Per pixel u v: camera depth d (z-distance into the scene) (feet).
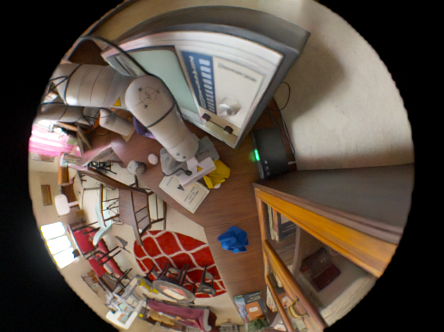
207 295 3.961
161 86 0.400
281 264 0.798
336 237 0.230
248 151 1.623
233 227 1.563
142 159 1.617
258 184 1.335
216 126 1.030
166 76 0.632
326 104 0.716
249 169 1.611
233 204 1.588
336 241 0.223
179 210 1.582
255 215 1.579
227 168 1.568
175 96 0.953
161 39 0.218
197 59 0.326
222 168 1.529
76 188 2.119
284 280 0.637
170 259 4.127
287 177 1.252
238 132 0.894
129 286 3.823
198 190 1.503
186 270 3.736
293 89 1.132
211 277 3.682
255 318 0.960
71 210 2.927
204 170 0.789
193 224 4.263
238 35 0.167
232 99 0.504
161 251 4.149
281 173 1.461
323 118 0.839
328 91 0.606
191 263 4.124
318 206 0.373
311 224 0.420
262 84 0.323
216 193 1.595
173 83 0.715
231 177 1.606
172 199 1.590
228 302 3.932
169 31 0.179
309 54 0.522
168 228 4.247
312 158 1.211
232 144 1.345
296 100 1.178
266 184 1.193
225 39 0.191
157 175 1.606
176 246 4.173
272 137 1.484
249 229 1.569
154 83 0.361
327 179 0.625
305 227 0.466
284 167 1.465
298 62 0.758
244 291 1.481
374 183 0.178
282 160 1.469
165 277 2.851
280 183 1.046
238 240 1.472
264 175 1.460
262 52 0.192
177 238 4.199
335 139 0.752
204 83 0.492
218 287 4.032
